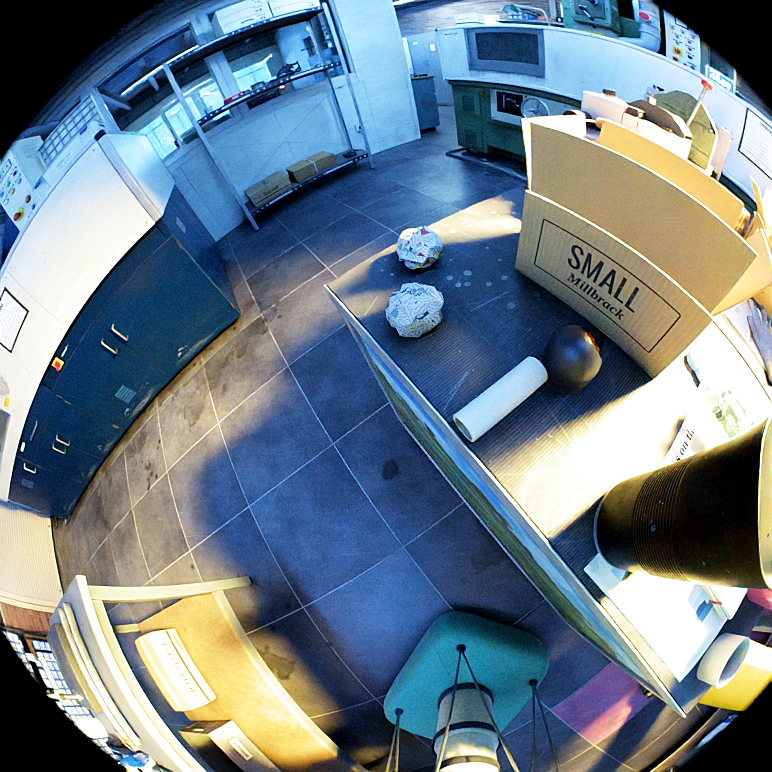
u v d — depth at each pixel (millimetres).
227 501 1114
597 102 252
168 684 390
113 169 444
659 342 232
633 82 466
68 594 220
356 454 1114
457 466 515
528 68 892
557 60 684
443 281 380
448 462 601
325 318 1445
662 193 123
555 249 285
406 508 997
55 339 650
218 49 637
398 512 995
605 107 249
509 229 412
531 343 318
